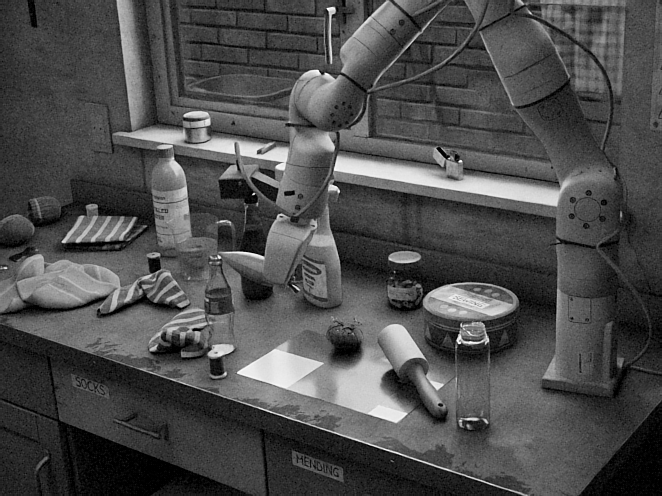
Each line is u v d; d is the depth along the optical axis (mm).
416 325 2008
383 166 2253
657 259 1922
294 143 1614
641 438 1661
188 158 2529
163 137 2558
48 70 2721
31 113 2813
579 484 1508
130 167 2656
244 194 1646
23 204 2955
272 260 1606
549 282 2038
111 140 2661
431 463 1576
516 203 2019
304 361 1895
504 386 1777
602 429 1638
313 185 1621
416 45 3963
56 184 2845
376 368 1857
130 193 2649
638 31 1814
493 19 1631
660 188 1878
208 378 1856
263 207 2438
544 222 2032
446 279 2175
